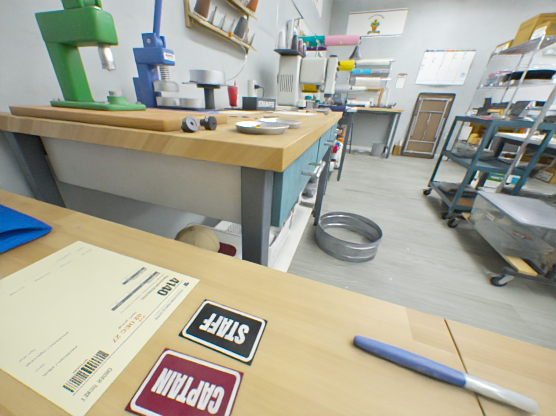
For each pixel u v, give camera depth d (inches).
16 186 22.19
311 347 7.89
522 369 7.53
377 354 7.62
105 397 6.33
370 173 132.94
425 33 152.91
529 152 153.66
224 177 15.32
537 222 48.65
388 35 159.93
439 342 8.27
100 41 16.10
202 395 6.43
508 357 7.88
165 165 16.78
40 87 22.46
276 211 15.63
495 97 153.88
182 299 9.48
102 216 31.08
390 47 162.32
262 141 12.01
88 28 15.72
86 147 19.11
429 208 90.51
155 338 7.93
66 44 17.71
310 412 6.23
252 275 10.98
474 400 6.66
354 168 141.65
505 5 135.66
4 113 18.94
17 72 20.76
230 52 52.71
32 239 12.80
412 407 6.44
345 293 10.20
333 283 50.48
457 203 79.09
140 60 26.00
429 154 177.07
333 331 8.48
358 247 55.19
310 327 8.58
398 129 181.58
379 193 103.40
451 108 164.49
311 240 65.77
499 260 61.04
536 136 78.81
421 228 75.25
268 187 13.38
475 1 139.17
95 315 8.62
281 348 7.81
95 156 19.18
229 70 53.77
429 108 167.68
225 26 48.98
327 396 6.59
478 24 142.70
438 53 154.46
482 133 144.10
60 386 6.51
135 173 18.30
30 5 20.72
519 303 47.62
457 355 7.86
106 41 16.29
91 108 17.38
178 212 46.15
